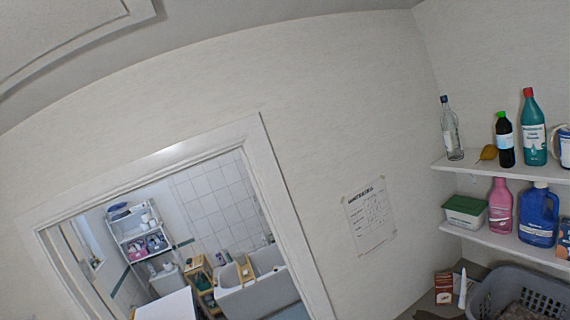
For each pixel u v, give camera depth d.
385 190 0.868
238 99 0.683
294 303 2.419
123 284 2.044
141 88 0.592
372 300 0.892
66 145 0.523
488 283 0.676
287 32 0.720
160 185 2.553
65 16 0.242
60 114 0.511
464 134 0.911
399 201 0.899
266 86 0.707
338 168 0.798
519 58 0.550
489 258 0.915
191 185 2.662
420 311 0.919
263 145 0.695
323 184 0.782
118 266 2.138
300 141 0.750
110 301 0.702
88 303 0.572
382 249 0.885
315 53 0.753
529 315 0.509
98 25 0.317
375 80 0.834
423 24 0.880
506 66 0.611
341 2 0.679
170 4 0.396
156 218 2.336
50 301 0.488
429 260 1.000
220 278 2.534
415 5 0.858
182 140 0.624
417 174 0.926
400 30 0.874
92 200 0.547
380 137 0.850
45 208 0.487
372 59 0.828
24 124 0.464
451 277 0.845
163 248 2.384
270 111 0.715
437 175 0.973
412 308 0.963
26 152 0.472
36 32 0.225
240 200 2.854
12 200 0.451
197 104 0.647
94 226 2.015
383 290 0.909
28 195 0.476
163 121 0.618
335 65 0.778
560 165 0.430
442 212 1.004
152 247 2.342
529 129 0.509
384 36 0.845
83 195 0.532
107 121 0.565
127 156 0.589
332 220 0.801
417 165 0.923
